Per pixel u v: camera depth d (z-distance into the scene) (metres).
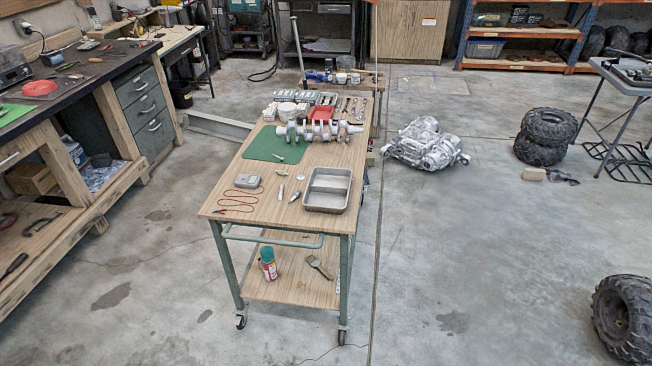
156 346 1.765
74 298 1.994
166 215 2.513
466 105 3.743
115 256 2.228
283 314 1.888
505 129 3.339
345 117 1.923
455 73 4.435
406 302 1.928
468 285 2.003
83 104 2.497
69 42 2.726
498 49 4.365
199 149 3.184
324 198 1.399
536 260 2.130
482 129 3.349
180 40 3.227
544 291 1.962
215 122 3.336
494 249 2.204
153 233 2.377
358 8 4.683
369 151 3.031
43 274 1.936
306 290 1.717
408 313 1.876
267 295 1.700
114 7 3.142
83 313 1.919
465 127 3.385
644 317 1.472
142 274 2.114
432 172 2.839
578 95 3.871
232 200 1.404
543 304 1.900
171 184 2.792
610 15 4.345
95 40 2.806
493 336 1.767
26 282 1.844
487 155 3.009
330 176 1.509
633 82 2.265
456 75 4.384
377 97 2.969
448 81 4.246
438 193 2.635
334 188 1.399
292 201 1.391
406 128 2.930
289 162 1.594
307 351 1.729
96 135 2.655
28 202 2.277
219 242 1.466
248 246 2.268
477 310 1.881
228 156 3.084
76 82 2.127
